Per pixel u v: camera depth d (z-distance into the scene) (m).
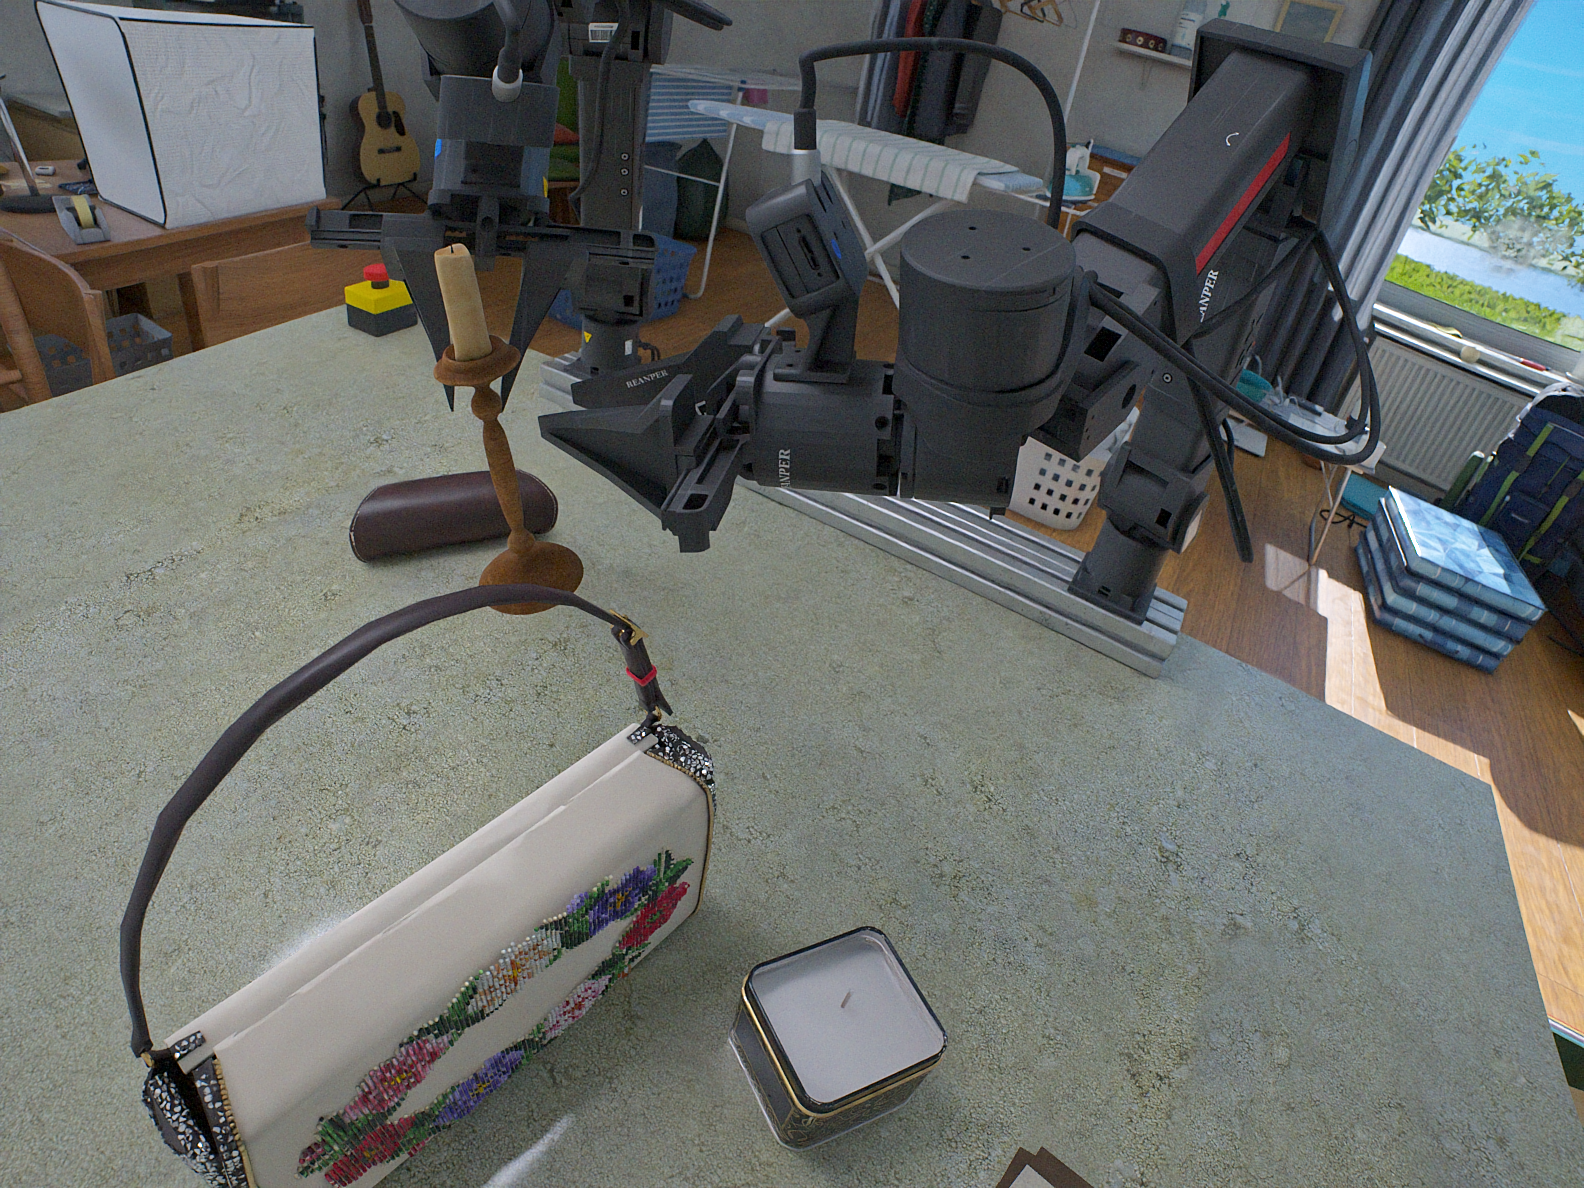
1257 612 2.246
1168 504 0.590
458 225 0.361
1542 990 1.329
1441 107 2.501
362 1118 0.263
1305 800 0.589
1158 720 0.639
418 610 0.245
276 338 0.951
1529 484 2.377
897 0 3.040
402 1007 0.264
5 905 0.364
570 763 0.520
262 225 1.502
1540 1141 0.390
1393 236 2.780
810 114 0.272
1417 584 2.190
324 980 0.263
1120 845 0.532
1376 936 0.491
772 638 0.647
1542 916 1.474
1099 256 0.357
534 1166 0.329
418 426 0.821
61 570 0.568
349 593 0.608
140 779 0.442
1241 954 0.471
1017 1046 0.411
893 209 4.055
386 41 3.826
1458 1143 0.384
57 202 1.234
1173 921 0.487
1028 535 0.753
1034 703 0.634
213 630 0.551
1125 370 0.341
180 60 1.201
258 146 1.387
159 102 1.205
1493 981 0.471
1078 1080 0.398
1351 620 2.309
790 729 0.574
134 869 0.397
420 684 0.549
